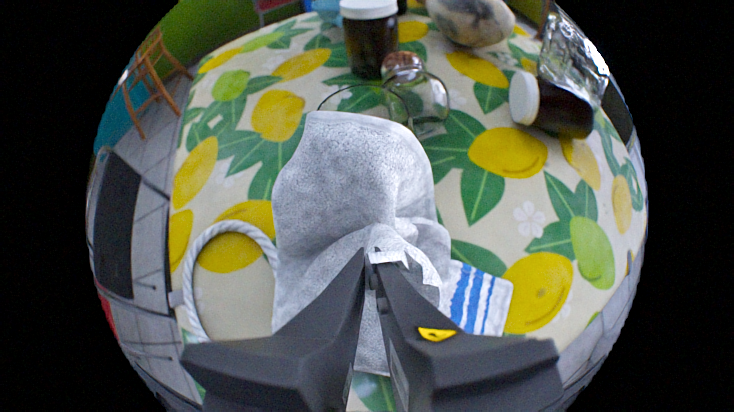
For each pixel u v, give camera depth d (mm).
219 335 228
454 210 265
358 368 192
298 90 364
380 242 116
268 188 295
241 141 332
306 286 183
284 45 438
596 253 223
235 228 267
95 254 258
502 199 264
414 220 215
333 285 84
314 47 418
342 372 69
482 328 205
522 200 262
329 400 54
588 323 190
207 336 227
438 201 270
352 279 88
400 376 64
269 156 315
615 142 288
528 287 223
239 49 466
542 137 296
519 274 230
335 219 175
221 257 265
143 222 1200
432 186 202
